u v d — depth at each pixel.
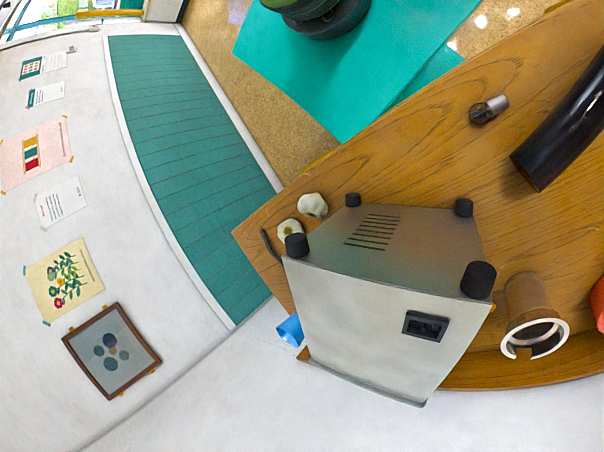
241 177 1.401
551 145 0.080
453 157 0.176
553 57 0.059
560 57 0.054
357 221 0.217
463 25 0.483
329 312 0.168
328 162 0.277
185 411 0.434
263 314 1.025
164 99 1.157
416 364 0.129
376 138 0.222
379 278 0.126
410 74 0.247
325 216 0.323
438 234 0.158
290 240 0.168
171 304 0.836
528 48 0.074
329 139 1.208
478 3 0.121
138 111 0.997
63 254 0.530
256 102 1.413
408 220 0.196
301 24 0.260
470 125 0.151
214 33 1.312
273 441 0.264
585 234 0.087
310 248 0.180
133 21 1.080
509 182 0.144
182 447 0.268
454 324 0.096
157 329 0.738
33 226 0.432
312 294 0.172
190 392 0.547
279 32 0.330
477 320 0.085
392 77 0.266
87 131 0.734
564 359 0.088
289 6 0.189
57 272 0.483
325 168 0.284
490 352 0.208
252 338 0.814
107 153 0.814
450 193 0.193
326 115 0.370
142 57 1.086
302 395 0.382
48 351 0.309
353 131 0.353
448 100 0.154
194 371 0.709
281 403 0.379
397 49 0.236
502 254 0.172
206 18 1.271
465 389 0.185
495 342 0.204
